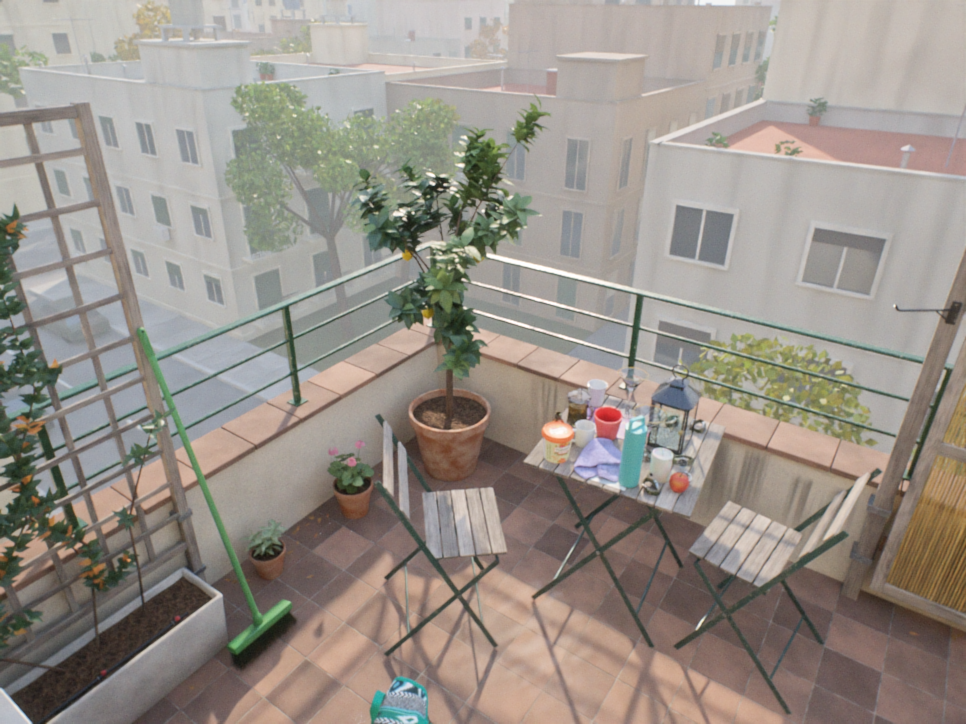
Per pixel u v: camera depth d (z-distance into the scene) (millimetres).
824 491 2784
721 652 2569
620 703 2378
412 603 2767
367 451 3503
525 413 3587
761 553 2387
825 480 2763
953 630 2668
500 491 3407
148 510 2462
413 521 3205
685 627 2671
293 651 2558
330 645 2583
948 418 2300
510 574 2913
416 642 2598
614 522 3209
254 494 2913
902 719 2333
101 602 2366
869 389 2618
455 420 3403
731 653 2565
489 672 2485
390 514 3247
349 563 2962
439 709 2352
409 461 2614
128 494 2525
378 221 2797
